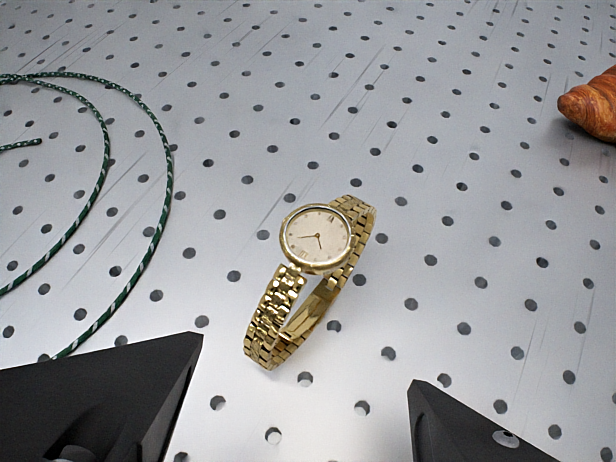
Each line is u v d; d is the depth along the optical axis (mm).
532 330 181
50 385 68
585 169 233
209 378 171
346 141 242
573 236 208
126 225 212
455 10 325
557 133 249
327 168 231
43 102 266
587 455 151
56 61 291
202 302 190
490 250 204
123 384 75
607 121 228
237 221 213
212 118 253
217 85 270
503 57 291
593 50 303
